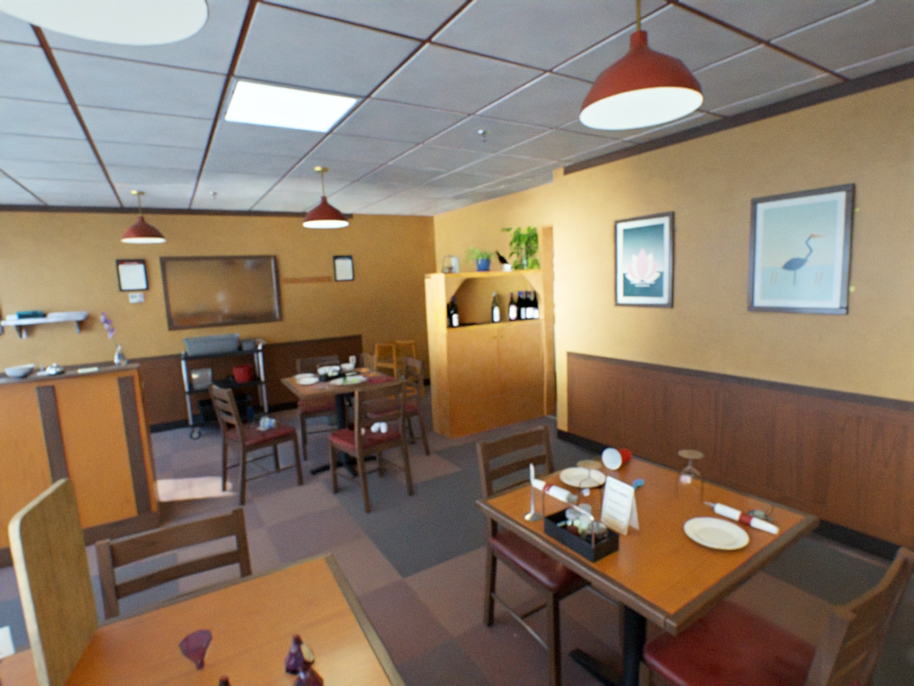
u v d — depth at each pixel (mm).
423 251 6669
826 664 939
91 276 4736
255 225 5497
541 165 3883
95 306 4776
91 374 2770
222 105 2300
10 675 963
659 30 1754
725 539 1332
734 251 2882
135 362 4996
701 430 3194
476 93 2295
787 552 2498
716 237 2966
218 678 942
